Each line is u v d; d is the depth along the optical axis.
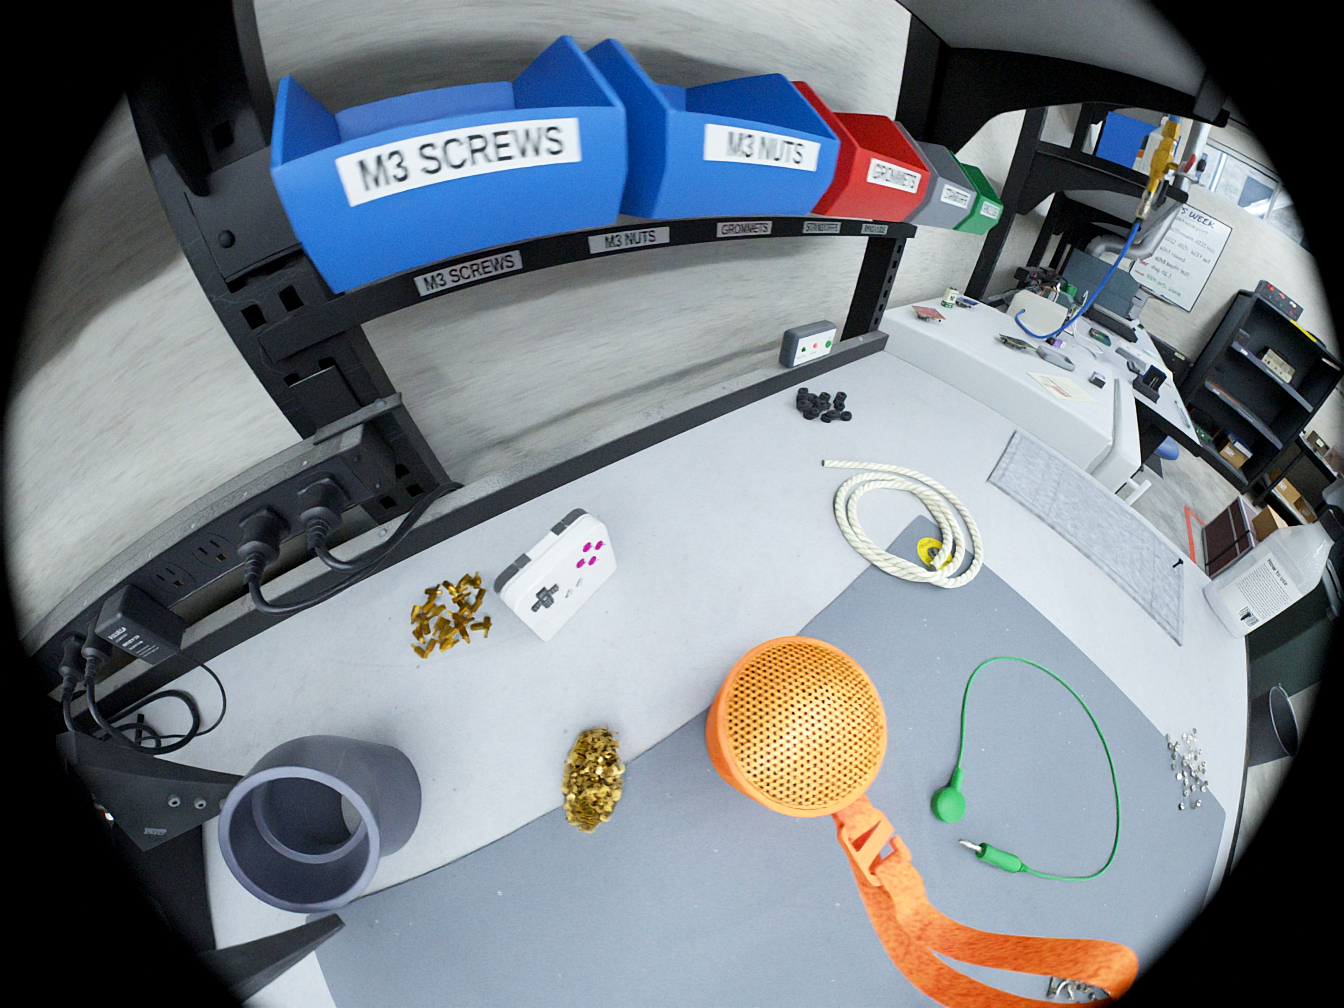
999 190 0.756
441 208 0.078
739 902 0.125
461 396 0.371
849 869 0.131
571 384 0.450
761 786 0.108
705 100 0.167
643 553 0.285
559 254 0.213
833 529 0.298
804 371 0.459
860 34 0.287
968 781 0.152
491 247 0.293
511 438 0.446
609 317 0.419
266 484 0.157
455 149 0.068
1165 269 1.526
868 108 0.384
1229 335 1.050
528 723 0.194
